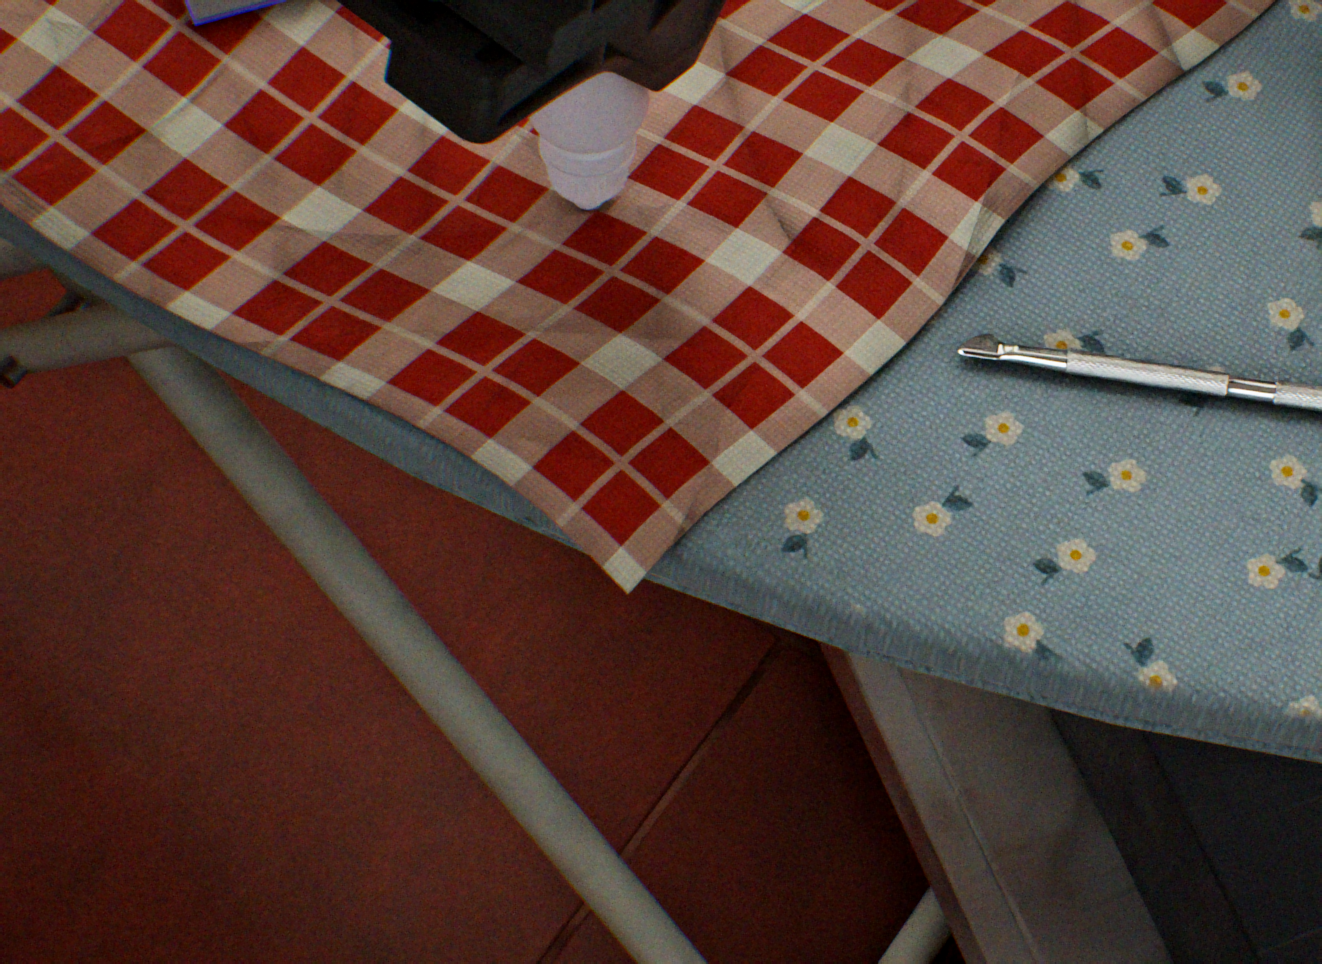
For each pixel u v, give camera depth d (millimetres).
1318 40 712
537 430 633
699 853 1511
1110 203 681
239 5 672
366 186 658
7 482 1564
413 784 1510
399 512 1583
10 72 660
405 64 510
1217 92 700
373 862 1487
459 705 1269
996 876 1369
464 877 1489
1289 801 1288
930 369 654
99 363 1604
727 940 1490
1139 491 645
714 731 1545
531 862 1497
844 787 1538
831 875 1514
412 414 631
